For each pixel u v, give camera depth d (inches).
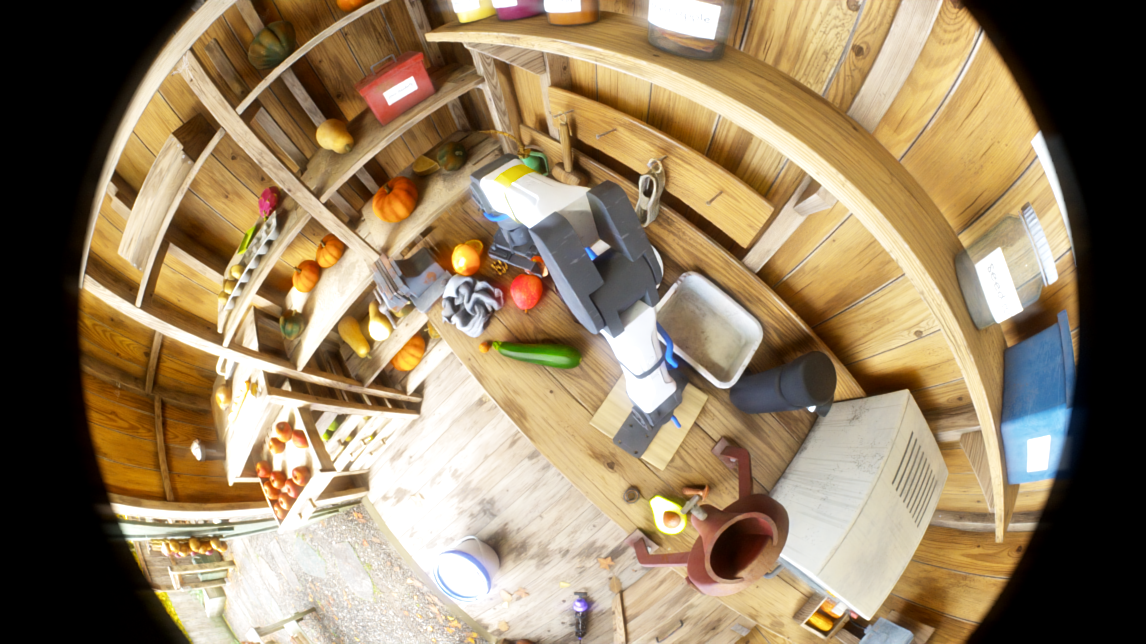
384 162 34.24
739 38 8.99
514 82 25.81
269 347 33.56
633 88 17.55
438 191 32.70
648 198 20.45
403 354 50.42
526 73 23.34
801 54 7.23
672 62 7.38
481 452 55.10
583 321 11.87
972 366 3.25
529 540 48.71
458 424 57.17
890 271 11.29
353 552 46.35
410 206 30.15
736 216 17.21
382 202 28.22
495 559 45.80
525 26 9.90
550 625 41.11
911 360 12.35
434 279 27.52
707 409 22.98
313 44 7.69
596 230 11.20
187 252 11.17
